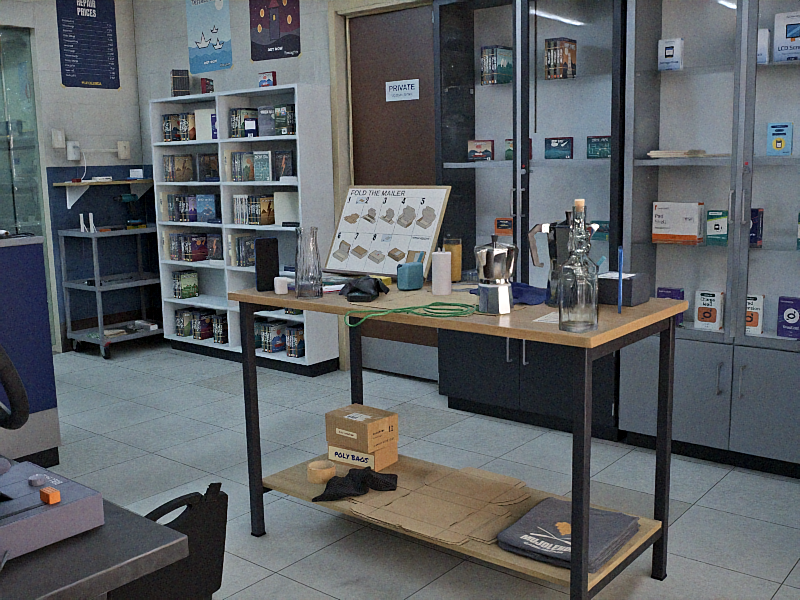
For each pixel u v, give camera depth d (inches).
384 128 177.61
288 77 189.22
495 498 98.67
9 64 267.51
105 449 140.94
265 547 103.74
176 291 212.25
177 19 211.05
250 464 105.38
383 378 183.61
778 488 118.18
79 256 216.65
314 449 139.05
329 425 112.03
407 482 104.18
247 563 99.63
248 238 193.72
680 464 128.48
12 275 125.08
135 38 223.21
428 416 155.68
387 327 184.93
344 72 182.07
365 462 109.33
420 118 171.31
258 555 101.64
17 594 35.02
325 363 188.31
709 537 103.59
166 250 211.96
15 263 125.28
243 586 94.17
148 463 133.92
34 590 35.34
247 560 100.39
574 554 77.12
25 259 126.43
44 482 42.04
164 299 213.84
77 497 40.29
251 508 106.52
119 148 221.60
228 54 200.74
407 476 107.13
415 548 102.68
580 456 75.29
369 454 108.76
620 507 113.26
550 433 144.51
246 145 197.81
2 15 195.67
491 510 95.29
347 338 190.34
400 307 87.93
